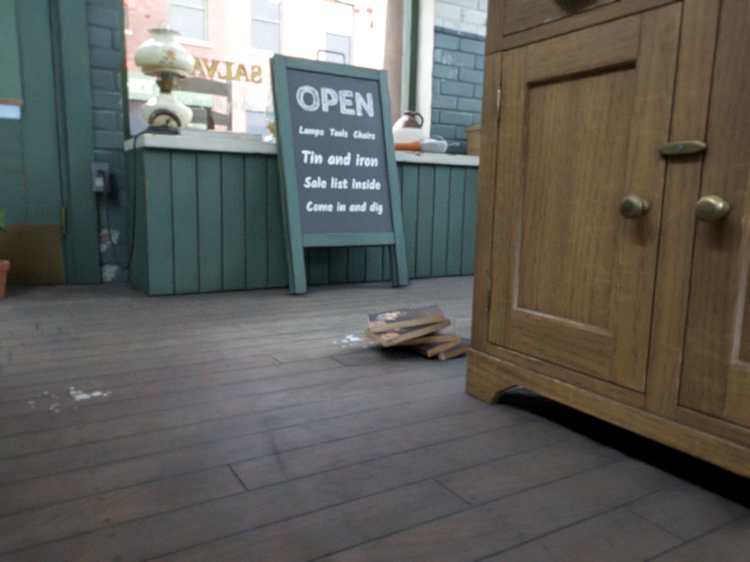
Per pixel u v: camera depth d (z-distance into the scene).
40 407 1.029
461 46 3.117
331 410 1.038
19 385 1.140
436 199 2.673
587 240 0.895
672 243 0.770
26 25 2.133
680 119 0.752
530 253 0.996
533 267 0.992
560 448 0.904
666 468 0.847
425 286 2.469
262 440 0.908
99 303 1.958
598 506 0.738
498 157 1.035
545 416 1.033
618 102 0.838
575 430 0.975
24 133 2.172
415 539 0.657
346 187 2.306
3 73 2.103
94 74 2.262
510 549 0.644
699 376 0.750
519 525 0.690
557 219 0.943
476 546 0.647
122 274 2.411
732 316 0.712
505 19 1.003
